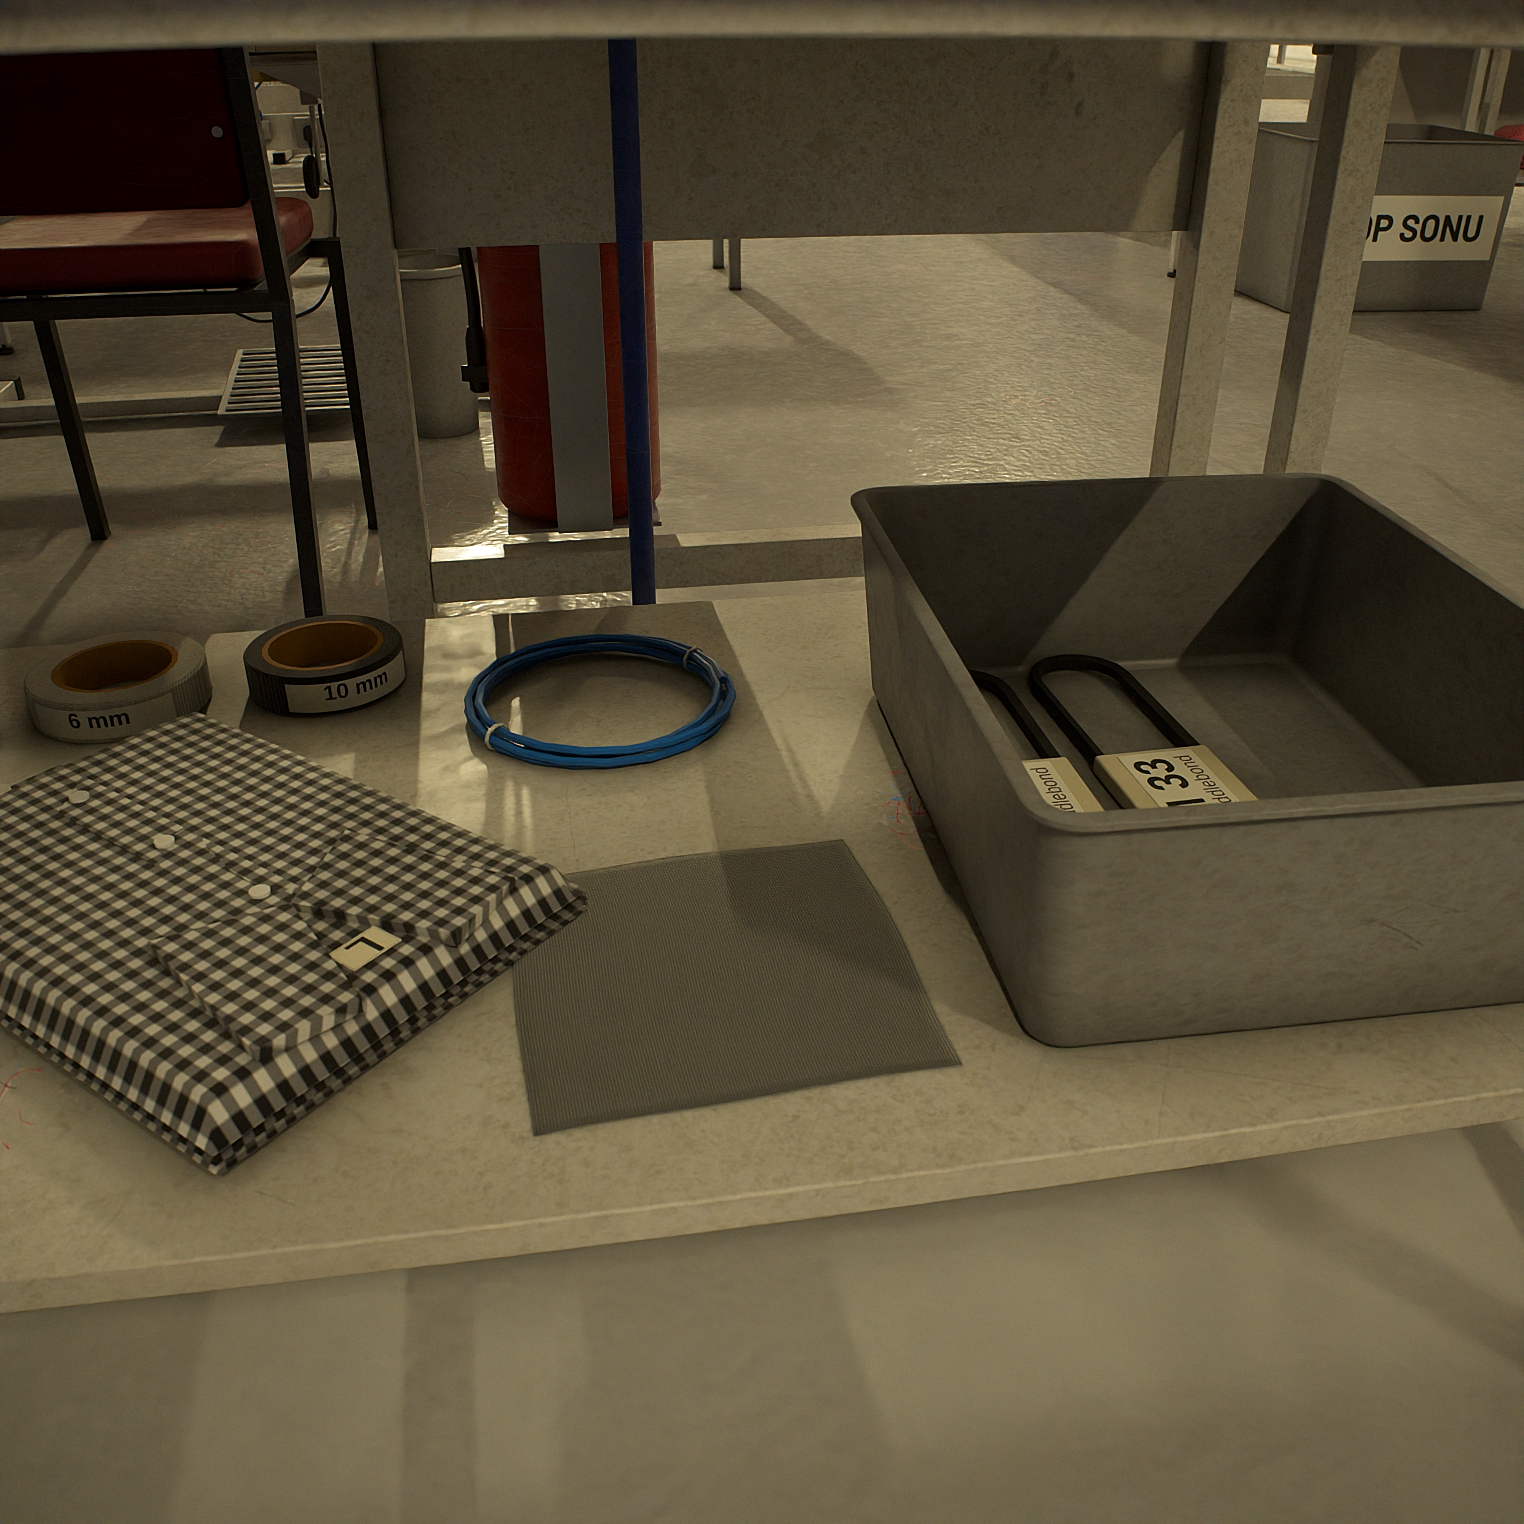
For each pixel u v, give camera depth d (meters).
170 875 0.721
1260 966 0.644
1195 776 0.849
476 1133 0.614
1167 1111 0.626
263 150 1.481
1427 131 3.779
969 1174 0.600
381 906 0.693
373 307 1.114
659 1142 0.610
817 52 1.099
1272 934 0.633
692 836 0.825
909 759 0.874
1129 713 0.951
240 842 0.751
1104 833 0.585
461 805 0.854
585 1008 0.686
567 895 0.739
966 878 0.753
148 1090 0.599
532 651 1.016
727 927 0.745
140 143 1.457
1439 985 0.669
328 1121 0.619
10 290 1.572
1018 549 0.966
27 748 0.915
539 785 0.875
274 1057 0.607
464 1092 0.636
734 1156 0.603
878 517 0.943
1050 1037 0.656
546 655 1.016
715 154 1.125
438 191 1.103
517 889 0.718
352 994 0.633
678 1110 0.626
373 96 1.039
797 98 1.114
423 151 1.087
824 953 0.726
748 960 0.721
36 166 1.460
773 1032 0.672
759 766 0.897
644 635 1.071
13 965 0.657
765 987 0.702
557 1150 0.605
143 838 0.751
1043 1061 0.655
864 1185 0.592
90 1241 0.558
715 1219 0.587
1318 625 0.983
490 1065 0.652
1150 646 1.011
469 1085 0.640
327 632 1.020
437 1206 0.577
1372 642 0.917
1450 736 0.836
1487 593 0.802
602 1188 0.586
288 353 1.599
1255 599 1.006
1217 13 0.385
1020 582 0.977
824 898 0.768
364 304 1.112
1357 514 0.935
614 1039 0.667
